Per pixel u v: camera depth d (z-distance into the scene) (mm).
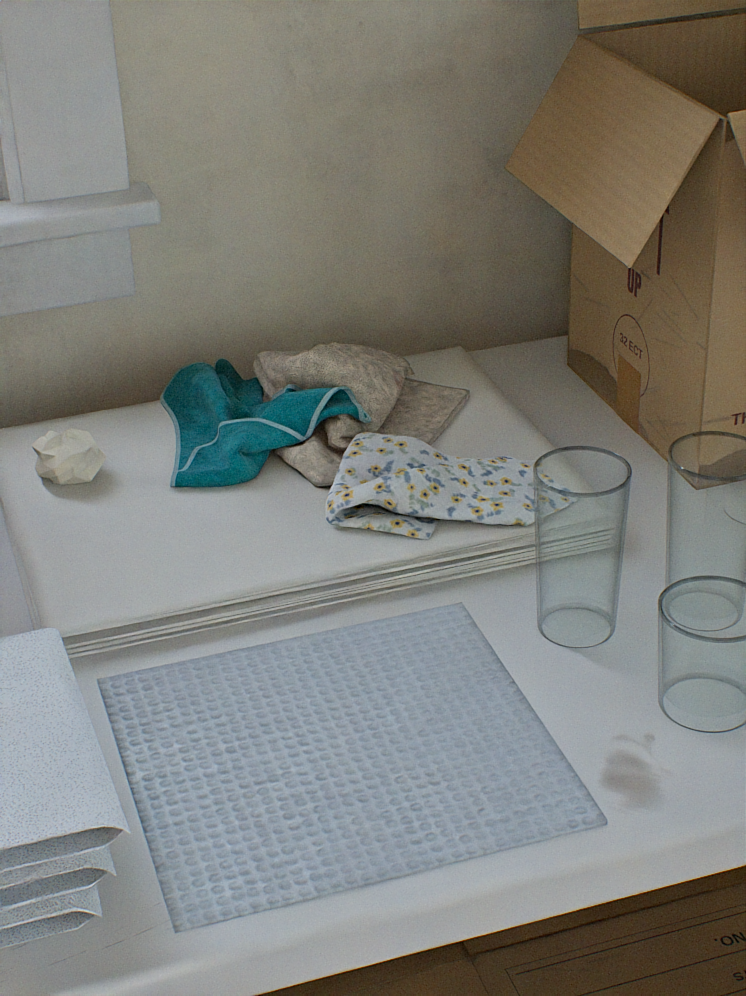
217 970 1051
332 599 1380
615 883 1127
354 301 1792
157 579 1367
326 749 1218
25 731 1096
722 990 1889
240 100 1646
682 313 1476
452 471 1445
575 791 1171
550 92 1571
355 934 1074
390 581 1386
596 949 1948
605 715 1242
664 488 1523
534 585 1394
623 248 1400
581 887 1118
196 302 1736
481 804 1162
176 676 1300
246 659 1317
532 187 1547
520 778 1184
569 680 1280
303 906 1083
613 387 1644
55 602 1343
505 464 1480
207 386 1579
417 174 1744
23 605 1391
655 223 1376
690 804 1155
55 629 1213
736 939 1955
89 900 1059
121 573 1377
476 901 1094
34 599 1348
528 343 1792
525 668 1295
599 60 1517
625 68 1478
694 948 1945
